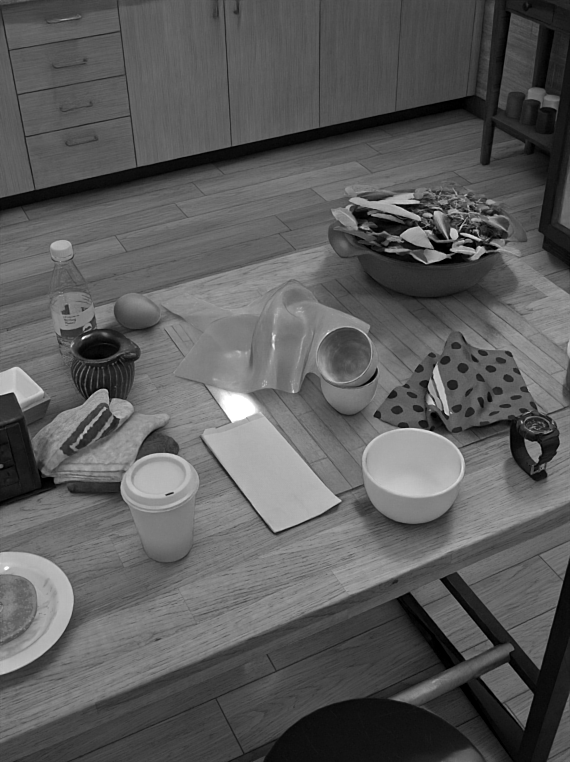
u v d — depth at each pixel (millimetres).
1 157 3733
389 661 2111
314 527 1166
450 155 4324
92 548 1143
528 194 3989
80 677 994
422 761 1197
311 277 1648
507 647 1806
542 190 4019
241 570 1111
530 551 2368
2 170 3765
